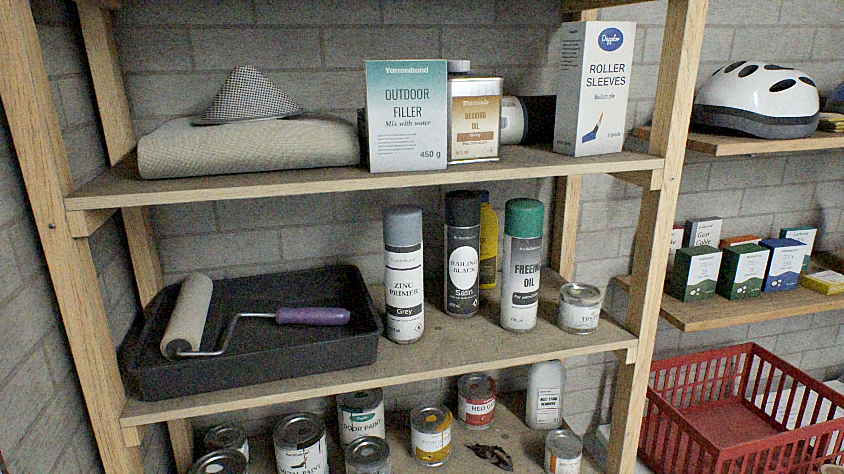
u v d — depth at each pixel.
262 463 1.096
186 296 0.872
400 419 1.222
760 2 1.133
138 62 0.885
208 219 0.998
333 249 1.079
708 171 1.246
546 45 1.048
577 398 1.382
